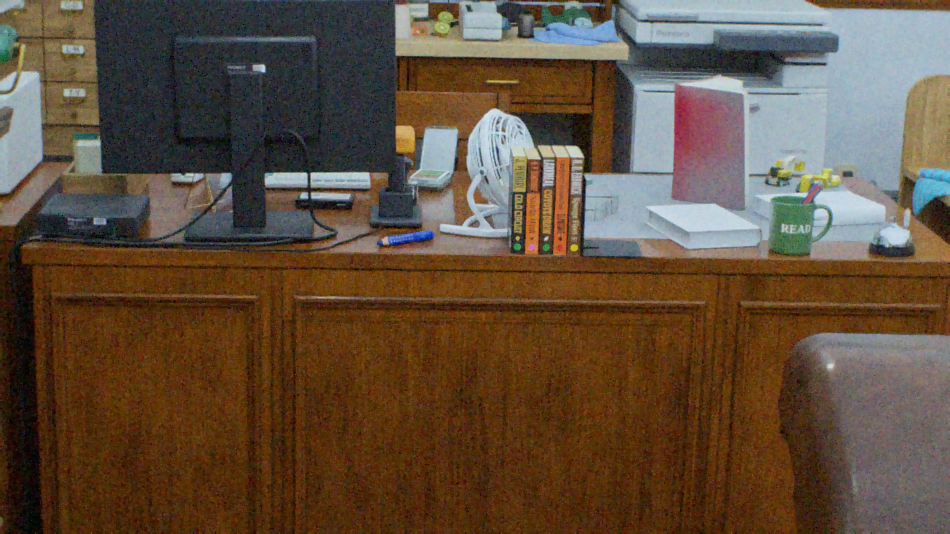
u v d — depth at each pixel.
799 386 2.151
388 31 3.205
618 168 5.379
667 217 3.321
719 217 3.332
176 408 3.200
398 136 3.319
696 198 3.612
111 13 3.167
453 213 3.466
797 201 3.250
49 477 3.221
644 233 3.339
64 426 3.193
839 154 5.700
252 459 3.224
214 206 3.385
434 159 3.783
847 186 3.825
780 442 3.269
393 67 3.222
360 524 3.272
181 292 3.146
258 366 3.175
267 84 3.190
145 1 3.165
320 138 3.247
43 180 3.667
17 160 3.577
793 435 2.136
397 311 3.173
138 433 3.208
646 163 5.085
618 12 5.431
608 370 3.219
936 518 2.001
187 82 3.180
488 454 3.249
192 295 3.138
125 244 3.126
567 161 3.124
